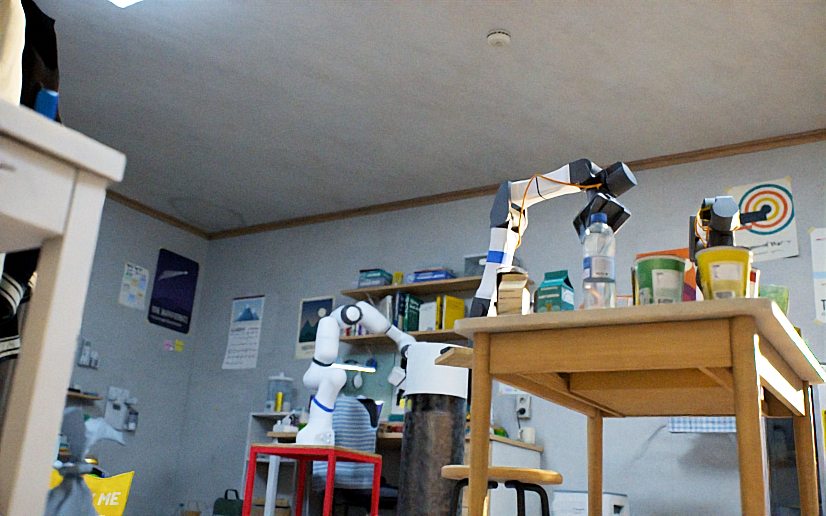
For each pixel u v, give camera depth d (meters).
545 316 1.605
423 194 5.289
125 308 5.648
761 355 1.531
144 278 5.812
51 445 0.970
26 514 0.934
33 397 0.957
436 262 5.170
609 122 4.188
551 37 3.499
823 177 4.070
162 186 5.471
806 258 4.002
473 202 5.152
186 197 5.638
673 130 4.223
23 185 0.976
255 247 6.083
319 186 5.281
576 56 3.626
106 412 5.409
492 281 2.179
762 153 4.267
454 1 3.304
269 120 4.432
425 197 5.315
